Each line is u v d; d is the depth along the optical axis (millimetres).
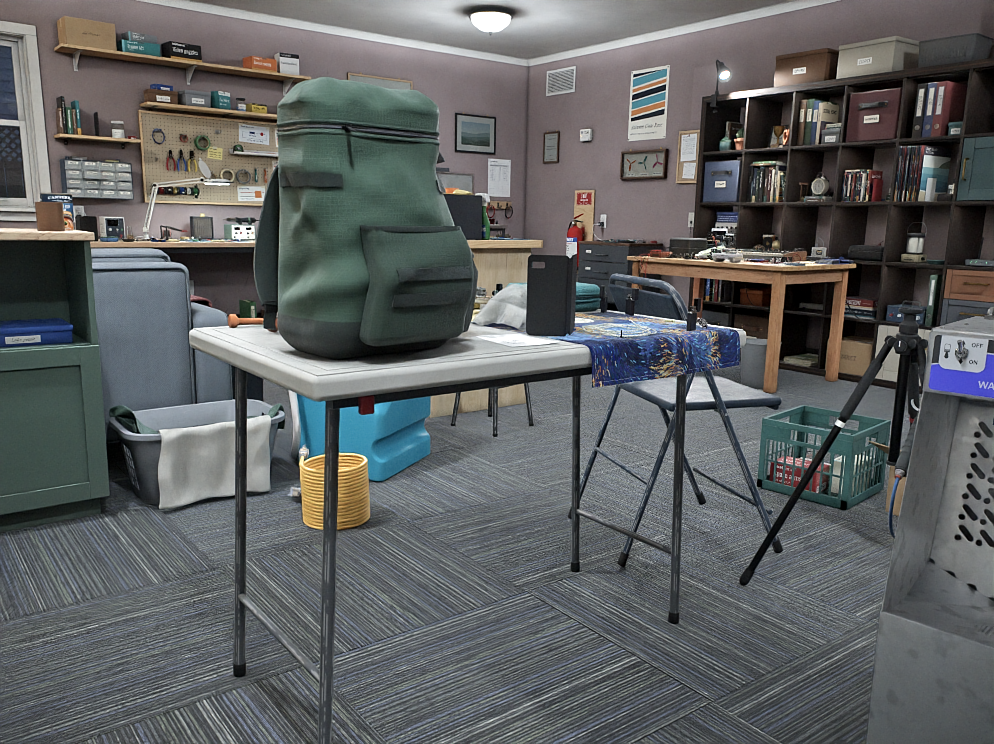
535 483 3059
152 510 2714
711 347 1747
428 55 7258
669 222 6732
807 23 5618
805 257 5185
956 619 1211
